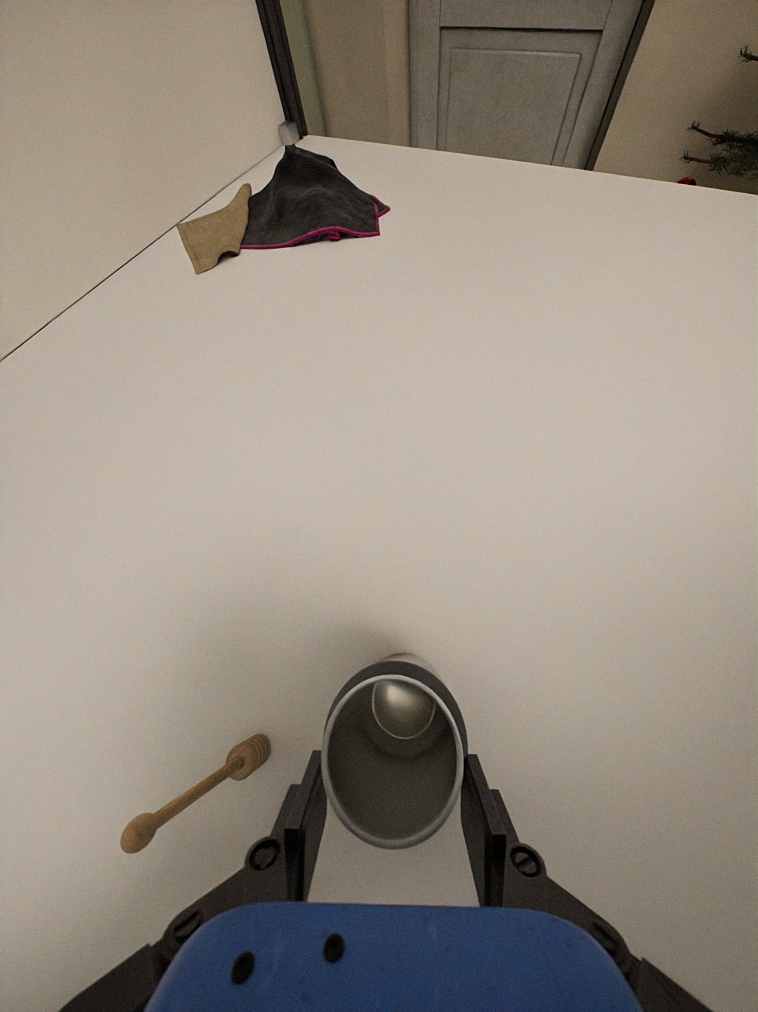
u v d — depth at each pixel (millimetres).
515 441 311
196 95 491
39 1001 181
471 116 1338
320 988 59
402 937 67
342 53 1227
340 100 1351
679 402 315
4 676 258
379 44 1163
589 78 1117
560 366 346
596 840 192
